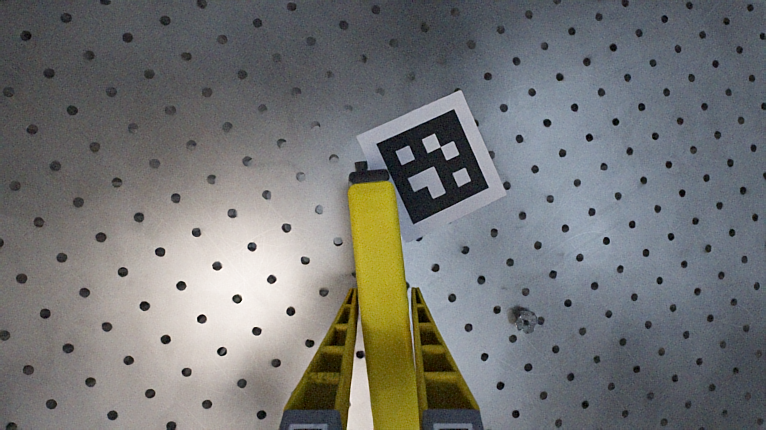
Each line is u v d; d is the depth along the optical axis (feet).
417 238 0.758
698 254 0.857
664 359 0.848
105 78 0.669
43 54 0.653
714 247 0.863
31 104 0.652
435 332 0.474
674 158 0.843
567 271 0.809
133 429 0.685
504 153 0.783
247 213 0.708
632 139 0.827
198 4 0.698
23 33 0.653
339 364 0.463
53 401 0.680
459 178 0.769
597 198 0.816
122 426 0.682
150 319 0.686
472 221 0.775
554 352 0.812
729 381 0.875
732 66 0.862
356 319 0.548
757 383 0.886
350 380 0.463
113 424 0.680
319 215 0.728
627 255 0.830
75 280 0.667
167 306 0.690
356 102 0.735
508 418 0.794
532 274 0.797
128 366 0.682
